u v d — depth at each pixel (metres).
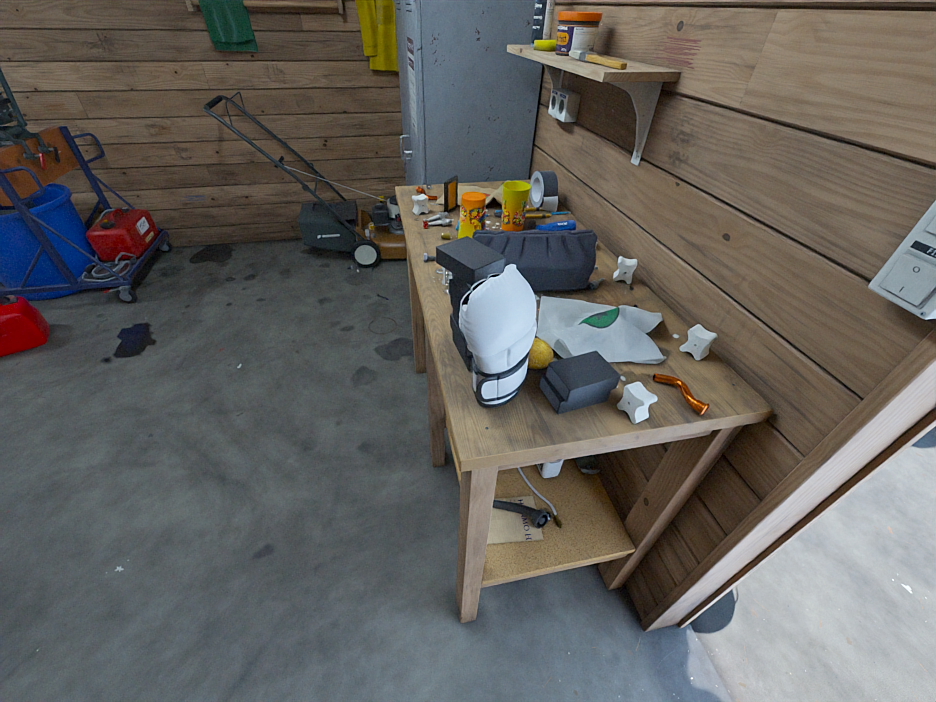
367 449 1.655
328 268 2.769
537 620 1.204
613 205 1.117
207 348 2.117
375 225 2.720
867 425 0.561
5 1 2.038
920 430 0.585
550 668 1.118
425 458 1.626
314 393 1.886
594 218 1.205
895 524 1.447
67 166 2.362
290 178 2.820
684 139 0.828
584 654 1.143
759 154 0.672
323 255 2.909
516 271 0.560
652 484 0.972
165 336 2.187
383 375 1.984
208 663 1.114
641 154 0.962
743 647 1.161
